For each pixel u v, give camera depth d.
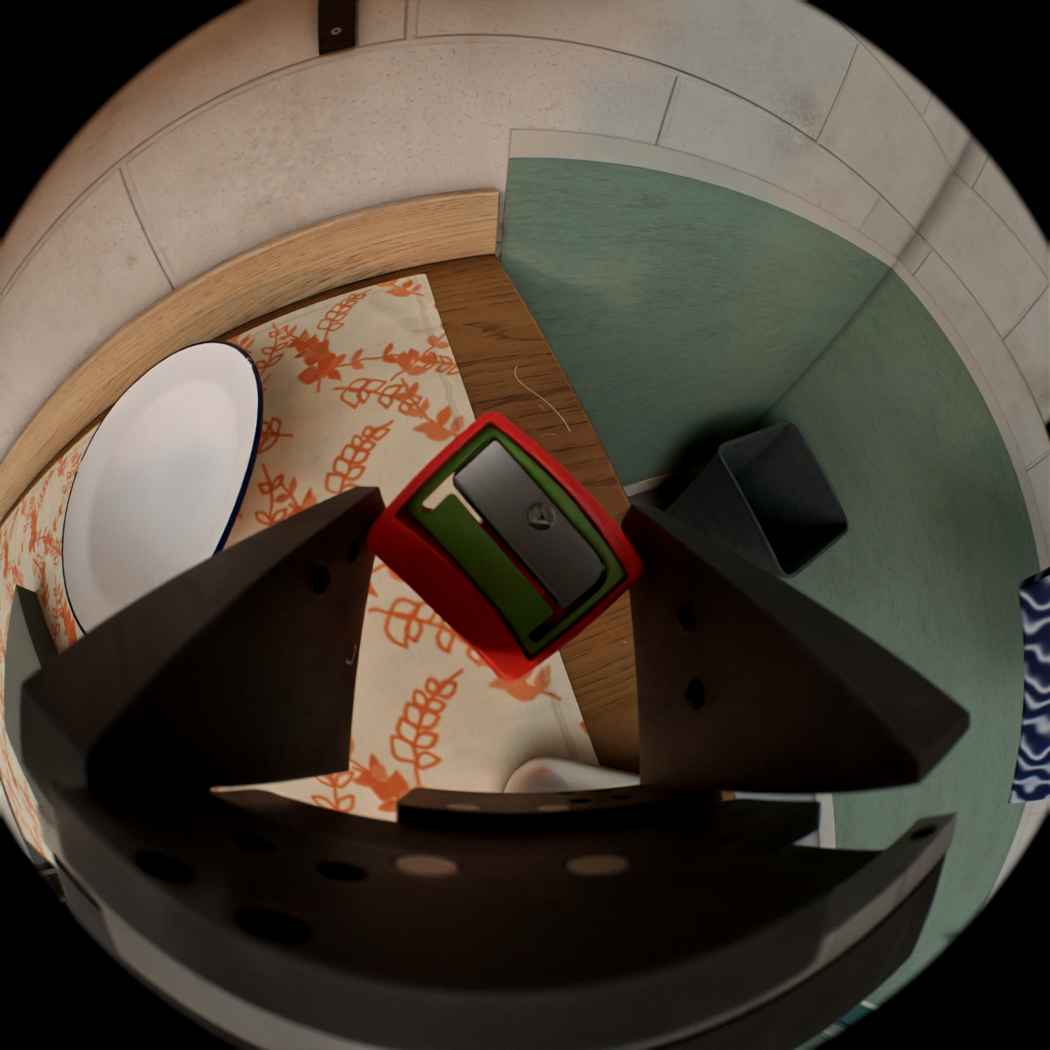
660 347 0.543
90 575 0.121
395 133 0.161
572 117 0.179
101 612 0.115
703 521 0.846
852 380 0.623
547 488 0.093
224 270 0.190
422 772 0.162
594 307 0.426
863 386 0.598
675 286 0.417
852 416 0.661
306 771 0.050
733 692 0.051
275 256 0.208
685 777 0.058
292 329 0.249
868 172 0.175
